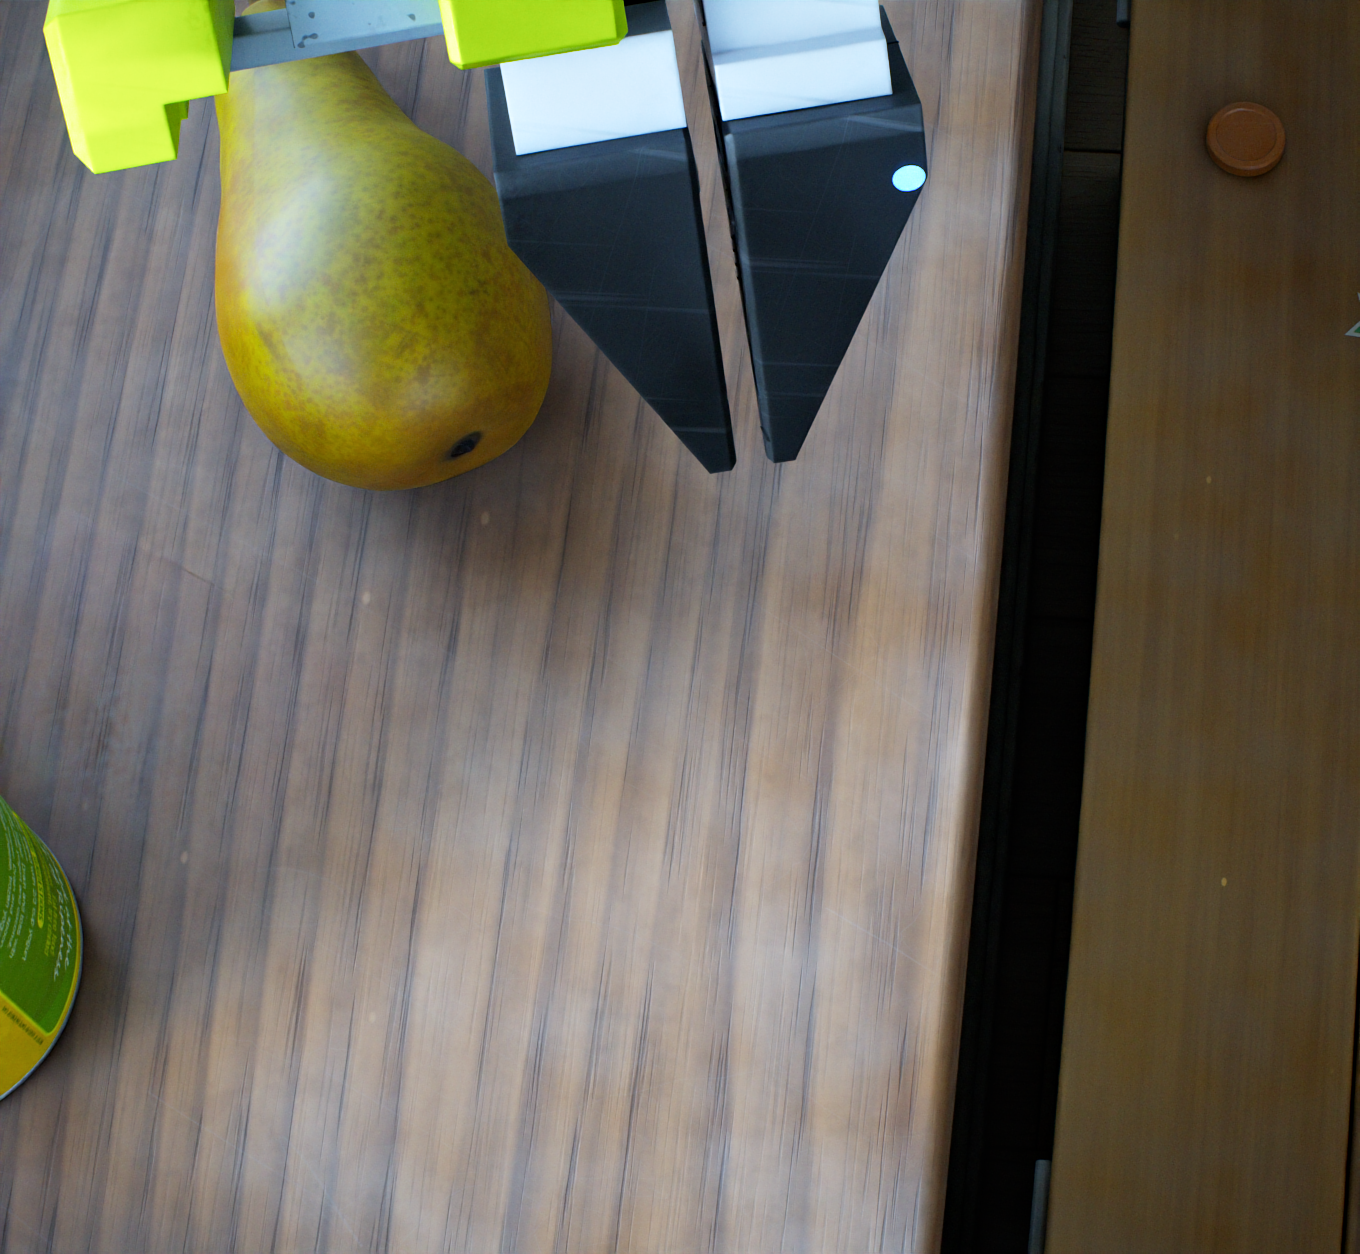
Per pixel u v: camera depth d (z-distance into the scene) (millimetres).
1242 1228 1145
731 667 684
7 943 622
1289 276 1283
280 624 697
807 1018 654
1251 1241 1143
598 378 712
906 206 421
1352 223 1290
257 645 696
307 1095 658
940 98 731
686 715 681
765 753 676
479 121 739
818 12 409
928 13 739
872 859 666
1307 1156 1153
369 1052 660
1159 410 1267
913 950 658
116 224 738
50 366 726
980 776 675
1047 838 1724
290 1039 662
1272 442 1257
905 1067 649
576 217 415
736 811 672
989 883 1605
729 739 678
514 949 665
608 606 692
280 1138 655
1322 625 1228
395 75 746
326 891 673
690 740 679
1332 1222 1143
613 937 664
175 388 721
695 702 682
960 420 700
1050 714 1749
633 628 689
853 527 693
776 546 693
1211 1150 1157
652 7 412
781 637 685
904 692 678
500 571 697
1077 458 1804
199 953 671
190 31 398
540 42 398
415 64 746
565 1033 658
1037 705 1752
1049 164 1768
